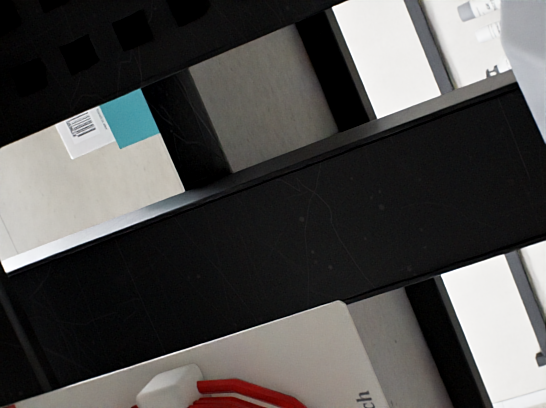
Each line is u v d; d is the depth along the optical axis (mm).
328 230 522
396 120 516
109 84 454
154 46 445
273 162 553
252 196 528
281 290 537
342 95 776
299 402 419
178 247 545
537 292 4263
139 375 443
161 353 564
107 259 558
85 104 460
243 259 538
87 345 575
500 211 498
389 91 4202
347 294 529
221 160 583
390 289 522
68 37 454
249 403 419
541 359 4271
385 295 759
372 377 416
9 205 3322
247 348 427
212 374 434
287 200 524
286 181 521
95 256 559
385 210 512
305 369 423
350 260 523
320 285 531
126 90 453
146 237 548
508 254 4201
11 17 510
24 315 491
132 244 552
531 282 4258
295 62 746
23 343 487
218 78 612
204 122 579
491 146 491
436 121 494
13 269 574
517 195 494
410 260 516
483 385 827
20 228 3336
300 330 419
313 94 758
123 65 450
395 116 531
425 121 496
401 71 4169
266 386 429
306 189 520
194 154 586
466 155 495
